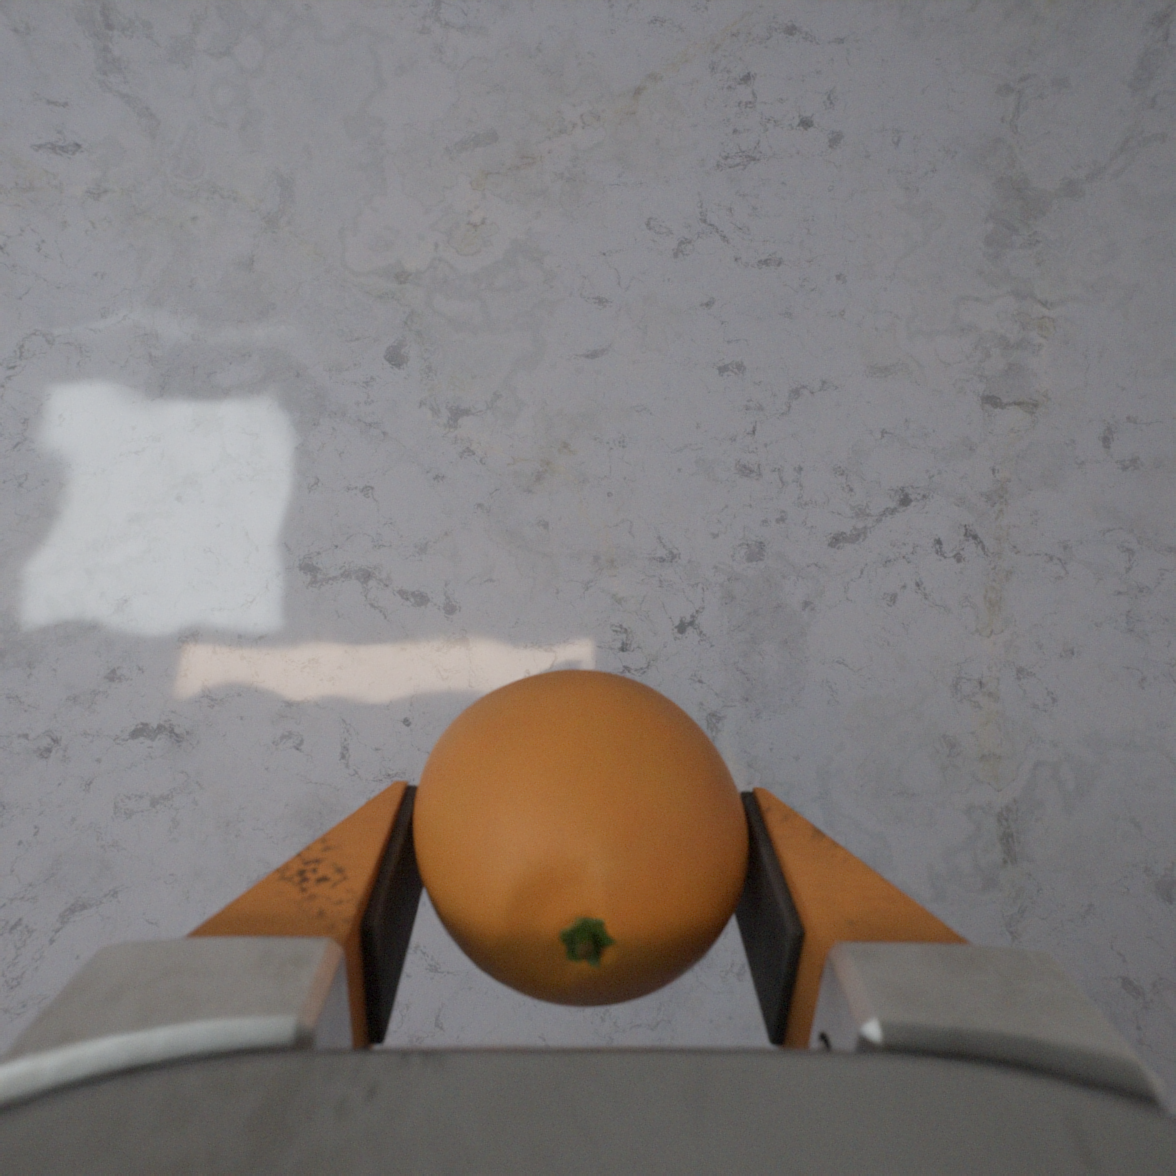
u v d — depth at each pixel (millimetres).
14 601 428
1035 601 455
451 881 91
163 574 433
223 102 478
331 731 425
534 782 91
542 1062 59
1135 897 433
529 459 453
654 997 412
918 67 504
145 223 464
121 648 426
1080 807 438
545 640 438
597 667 437
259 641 430
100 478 440
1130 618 456
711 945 98
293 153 475
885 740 439
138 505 438
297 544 439
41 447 441
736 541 452
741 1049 62
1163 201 496
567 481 452
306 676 429
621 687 107
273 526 440
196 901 409
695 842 92
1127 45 508
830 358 472
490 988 409
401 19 492
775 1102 58
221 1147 55
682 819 93
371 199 473
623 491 453
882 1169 55
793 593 449
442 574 441
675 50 498
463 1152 54
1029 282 486
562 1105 56
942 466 465
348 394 454
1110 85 505
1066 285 486
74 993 72
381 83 485
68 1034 69
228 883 411
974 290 483
